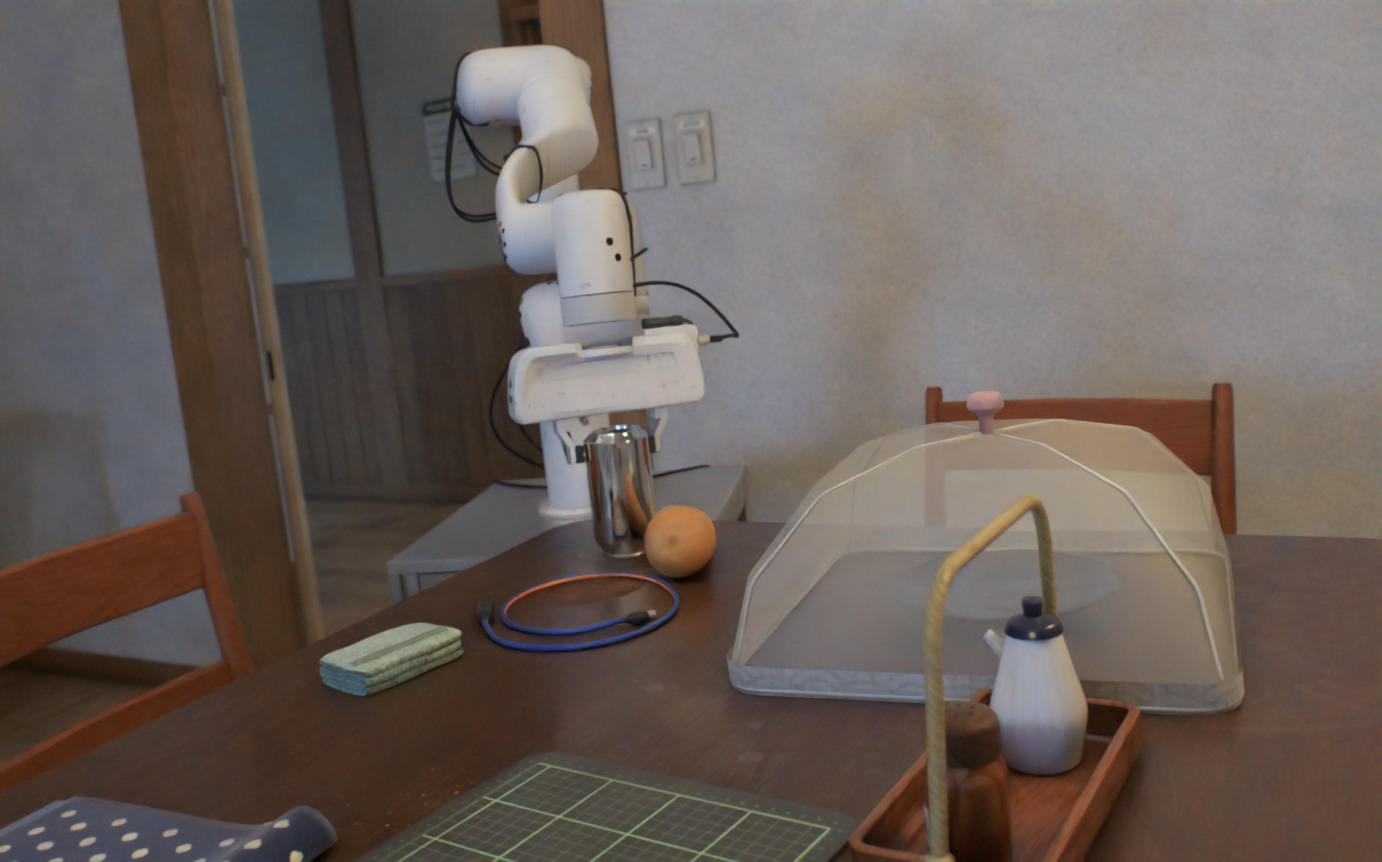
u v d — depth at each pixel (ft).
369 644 3.273
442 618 3.670
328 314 17.377
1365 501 6.152
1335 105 5.913
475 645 3.399
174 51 9.409
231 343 9.849
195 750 2.853
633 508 4.087
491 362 16.219
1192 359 6.413
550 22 7.761
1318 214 6.028
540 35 15.229
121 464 10.452
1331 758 2.269
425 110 16.027
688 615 3.473
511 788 2.480
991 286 6.827
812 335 7.363
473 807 2.413
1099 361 6.631
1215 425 4.959
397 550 14.662
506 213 4.283
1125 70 6.318
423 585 5.058
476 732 2.803
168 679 10.624
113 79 9.698
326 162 16.942
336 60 16.509
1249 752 2.327
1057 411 5.351
